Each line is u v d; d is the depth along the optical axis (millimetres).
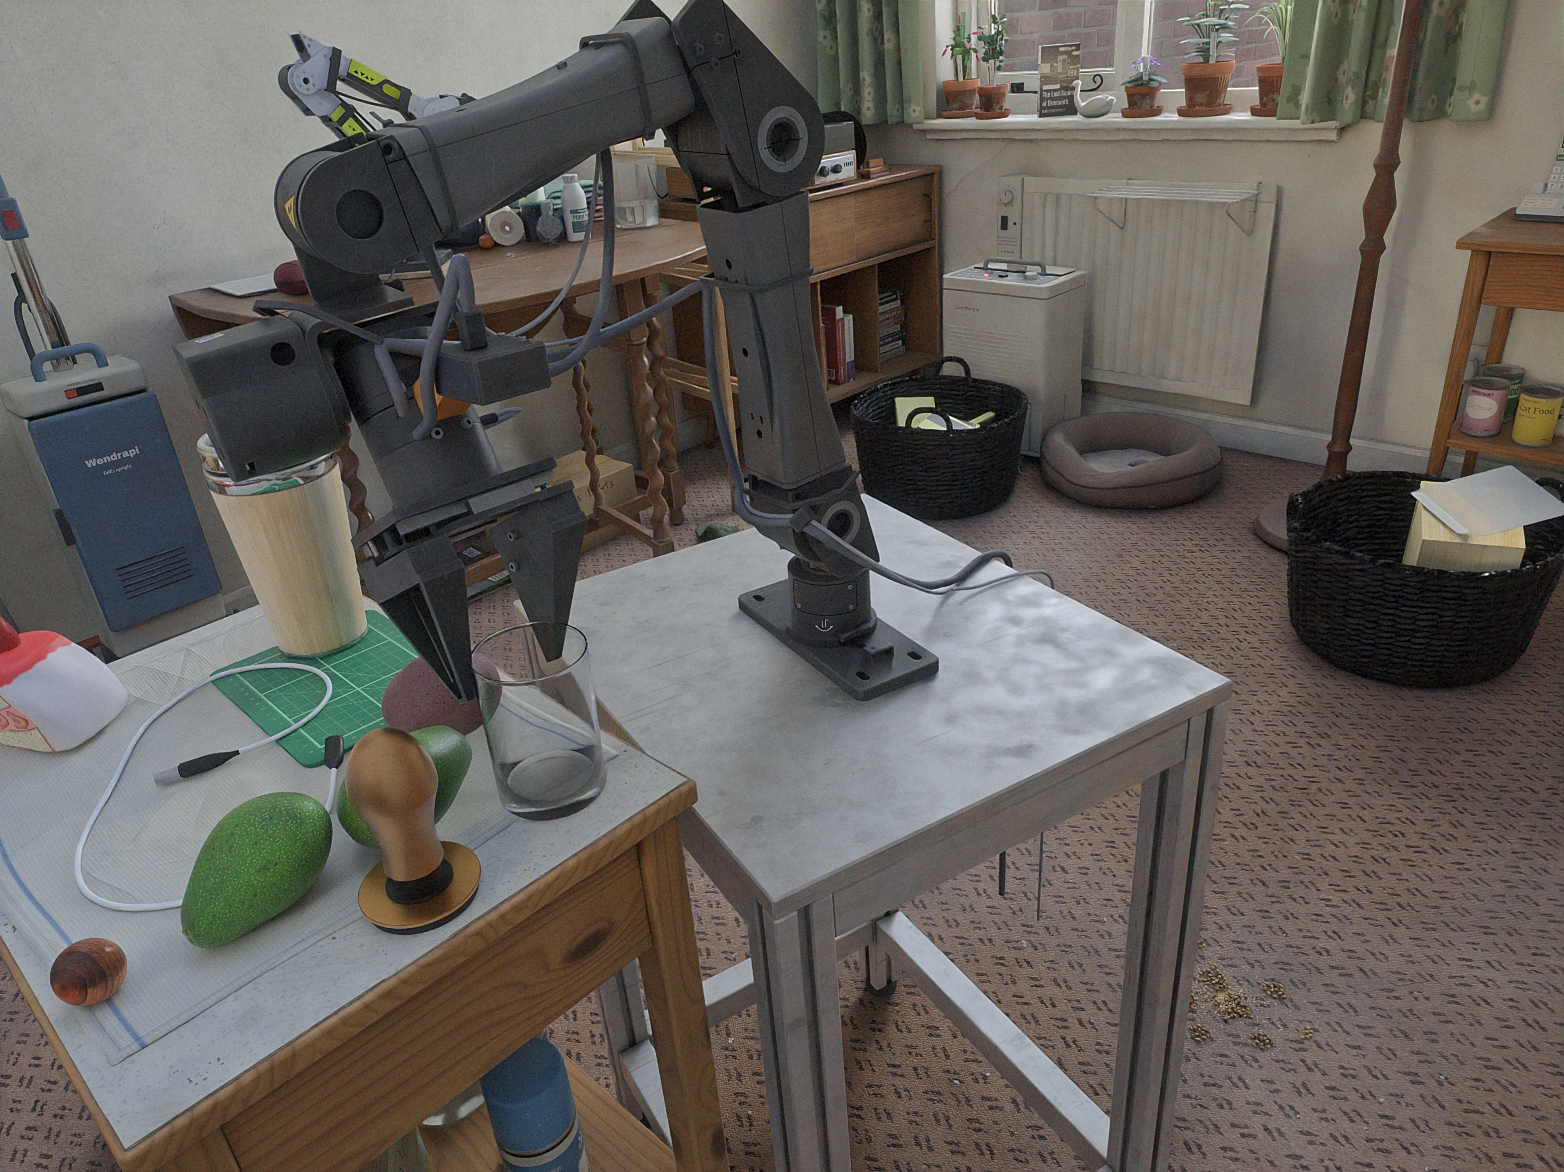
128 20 2037
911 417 2560
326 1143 554
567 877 603
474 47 2533
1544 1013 1314
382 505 2670
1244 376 2842
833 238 3047
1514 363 2490
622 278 2031
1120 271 2965
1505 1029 1298
